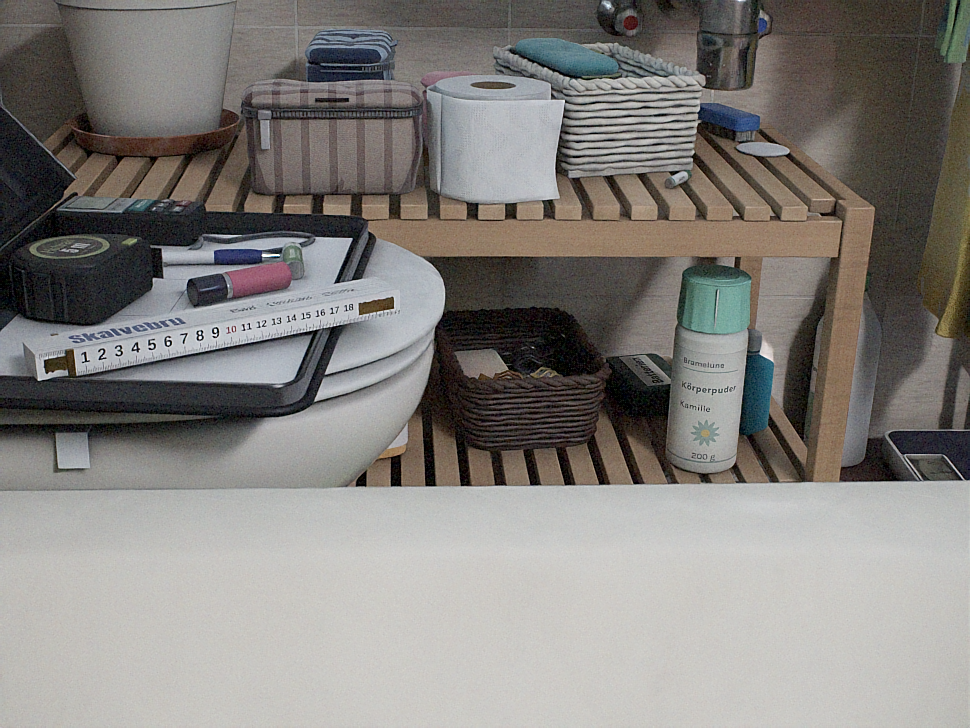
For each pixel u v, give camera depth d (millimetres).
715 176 1349
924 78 1665
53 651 440
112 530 459
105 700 438
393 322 923
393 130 1218
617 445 1447
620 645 452
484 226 1231
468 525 467
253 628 446
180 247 1027
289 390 768
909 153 1700
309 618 447
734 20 1354
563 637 452
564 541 460
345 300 853
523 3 1601
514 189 1225
